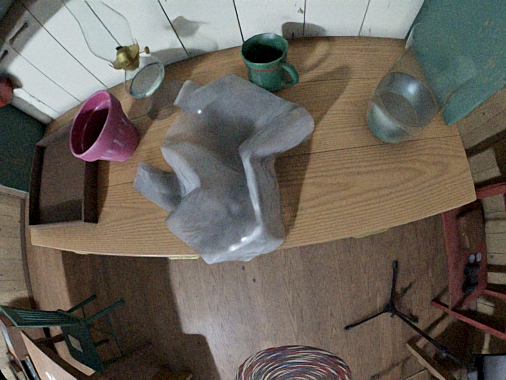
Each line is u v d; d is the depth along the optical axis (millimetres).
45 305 848
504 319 639
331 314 1049
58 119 416
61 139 389
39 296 861
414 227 1174
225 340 991
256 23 393
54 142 387
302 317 1045
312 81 421
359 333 1010
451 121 381
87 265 1053
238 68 431
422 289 1070
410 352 947
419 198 362
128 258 1098
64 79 311
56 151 379
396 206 358
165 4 279
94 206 340
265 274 1111
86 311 937
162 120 400
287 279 1105
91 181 343
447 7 275
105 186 362
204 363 931
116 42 309
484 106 882
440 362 893
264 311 1053
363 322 1006
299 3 355
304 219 353
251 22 388
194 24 353
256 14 368
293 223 352
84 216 302
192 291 1070
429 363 676
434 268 1102
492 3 168
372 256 1135
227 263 1122
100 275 1044
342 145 386
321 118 399
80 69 318
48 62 230
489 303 815
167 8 289
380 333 1004
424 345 954
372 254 1138
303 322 1036
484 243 925
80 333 539
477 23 222
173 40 376
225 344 983
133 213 350
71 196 347
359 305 1060
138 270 1082
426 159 381
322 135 391
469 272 836
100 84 403
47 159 373
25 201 1137
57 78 292
